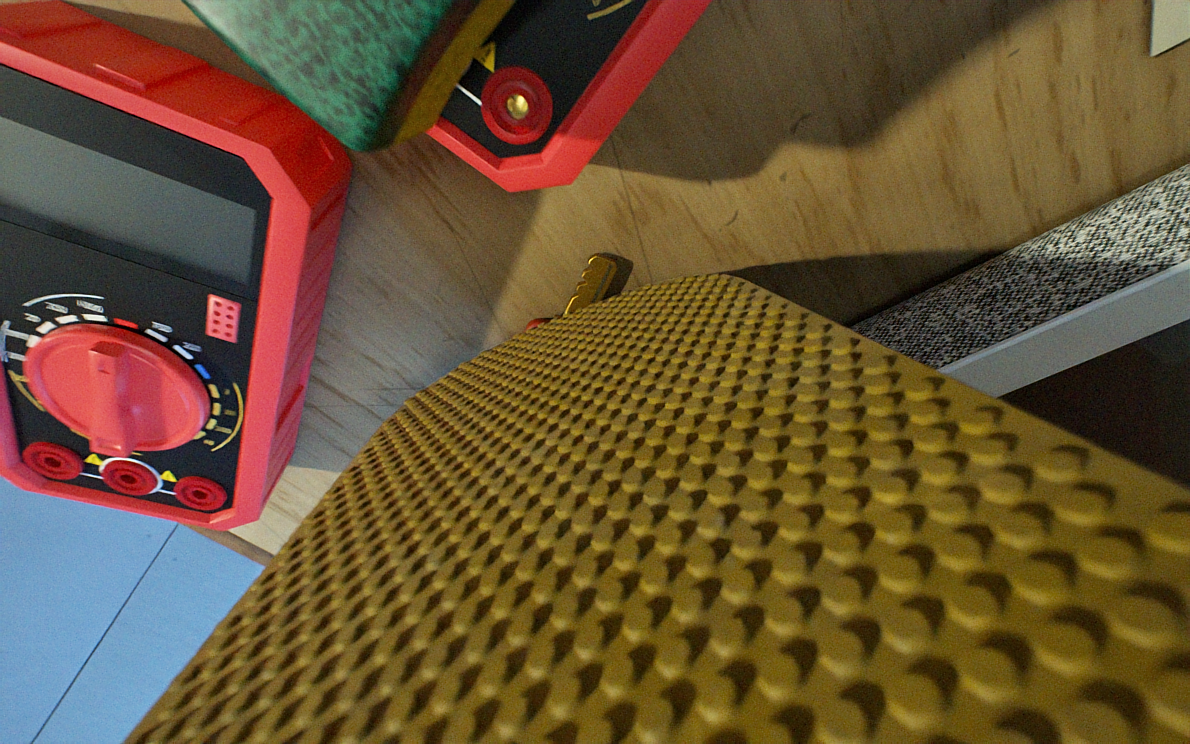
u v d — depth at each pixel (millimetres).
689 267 165
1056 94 140
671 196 151
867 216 158
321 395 187
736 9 126
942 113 141
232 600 1082
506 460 84
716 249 161
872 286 172
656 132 141
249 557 239
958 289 157
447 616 55
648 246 160
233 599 1084
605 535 55
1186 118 145
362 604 63
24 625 822
